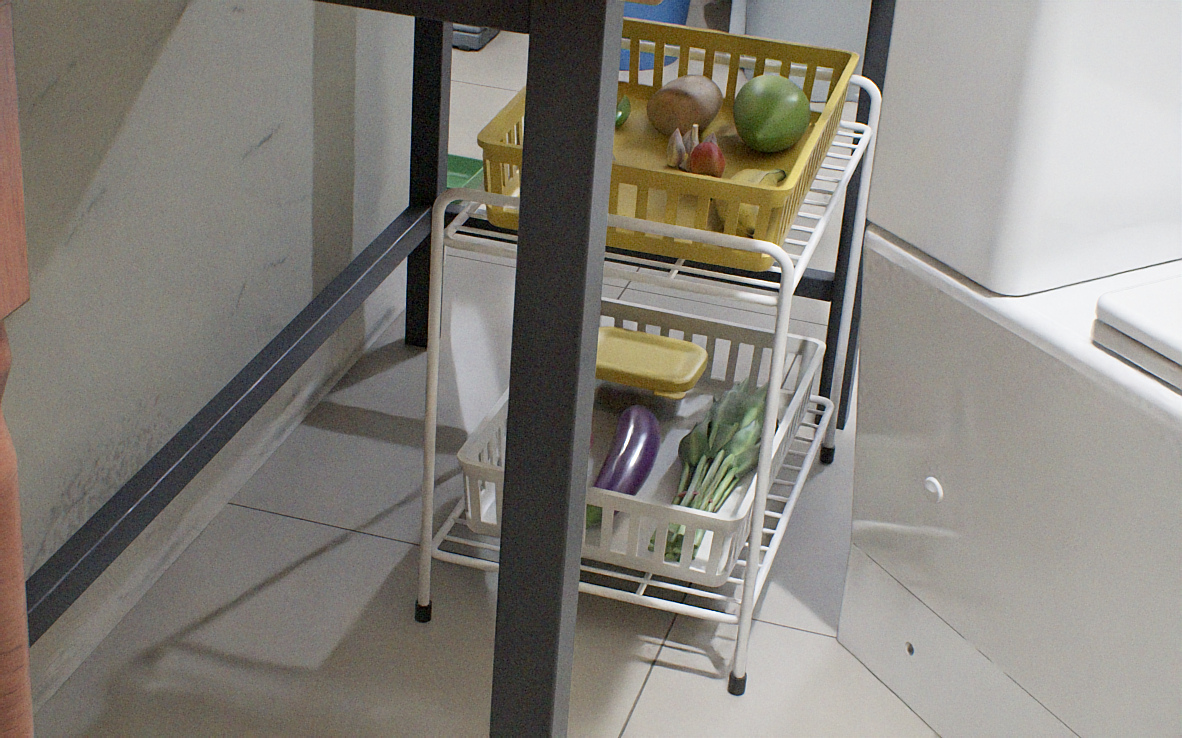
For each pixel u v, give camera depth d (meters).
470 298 2.336
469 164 2.650
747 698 1.680
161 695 1.631
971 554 1.562
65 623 1.618
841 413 2.101
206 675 1.659
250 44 1.772
